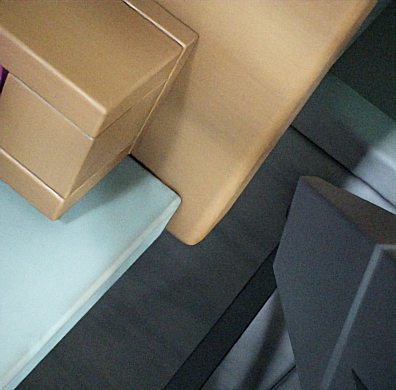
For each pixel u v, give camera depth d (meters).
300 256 0.075
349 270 0.065
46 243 0.266
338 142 0.432
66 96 0.231
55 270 0.261
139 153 0.297
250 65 0.255
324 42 0.239
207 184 0.289
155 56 0.245
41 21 0.237
